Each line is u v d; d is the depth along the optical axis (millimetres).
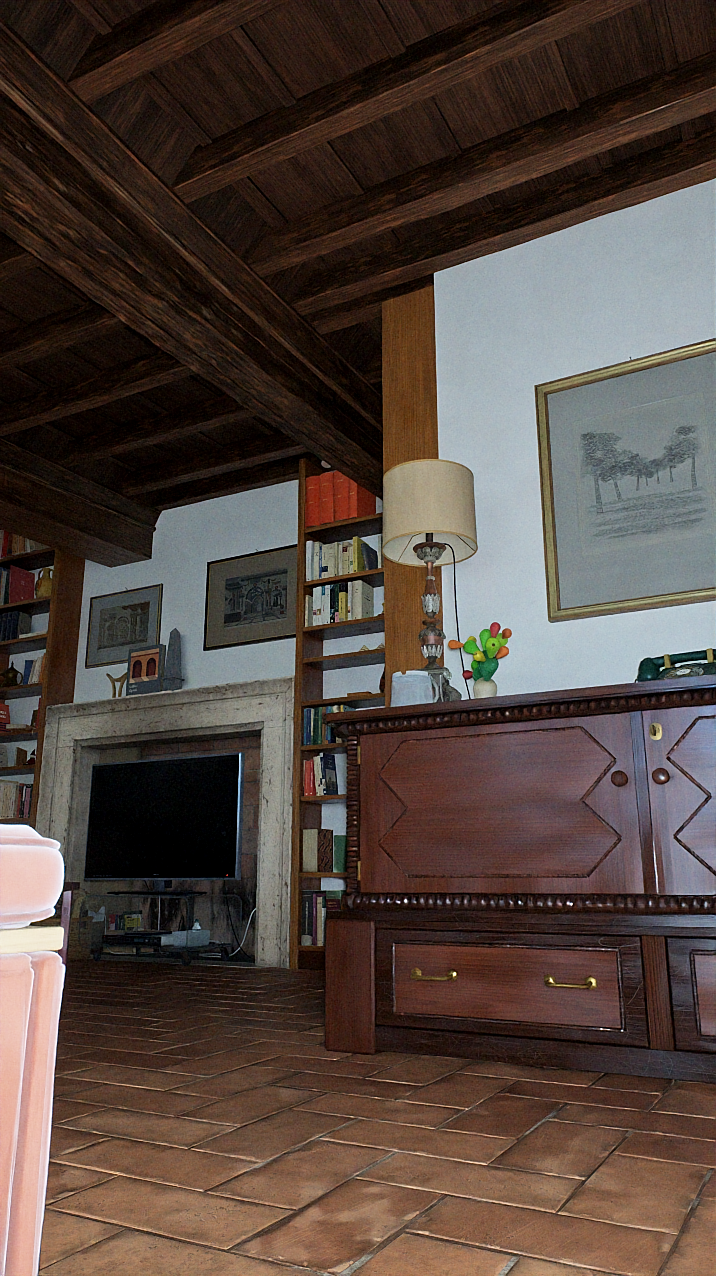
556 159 2568
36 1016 524
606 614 2495
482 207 2912
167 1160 1233
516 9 2192
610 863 1853
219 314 2937
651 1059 1707
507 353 2859
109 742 4843
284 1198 1085
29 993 522
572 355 2746
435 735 2109
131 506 5068
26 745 5354
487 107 2539
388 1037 1965
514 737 2012
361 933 2048
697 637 2374
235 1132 1370
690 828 1792
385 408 3059
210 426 4180
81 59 2309
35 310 3469
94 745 4906
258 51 2341
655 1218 1021
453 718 2048
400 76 2331
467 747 2060
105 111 2429
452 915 1951
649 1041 1722
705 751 1812
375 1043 1976
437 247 2996
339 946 2067
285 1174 1174
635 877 1823
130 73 2280
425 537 2752
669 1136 1349
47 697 5080
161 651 4840
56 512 4594
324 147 2658
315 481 4490
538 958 1849
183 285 2776
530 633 2602
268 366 3177
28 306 3443
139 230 2606
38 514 4483
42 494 4524
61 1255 921
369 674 4322
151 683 4824
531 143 2573
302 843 4076
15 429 4193
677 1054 1688
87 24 2277
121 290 2691
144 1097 1592
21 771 5147
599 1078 1754
